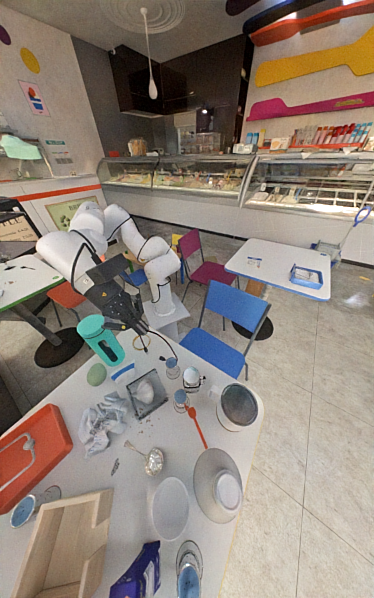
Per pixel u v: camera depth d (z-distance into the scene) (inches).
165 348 24.22
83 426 17.12
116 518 12.96
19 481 14.43
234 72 140.28
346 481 32.53
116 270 11.84
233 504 6.79
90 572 10.04
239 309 33.07
